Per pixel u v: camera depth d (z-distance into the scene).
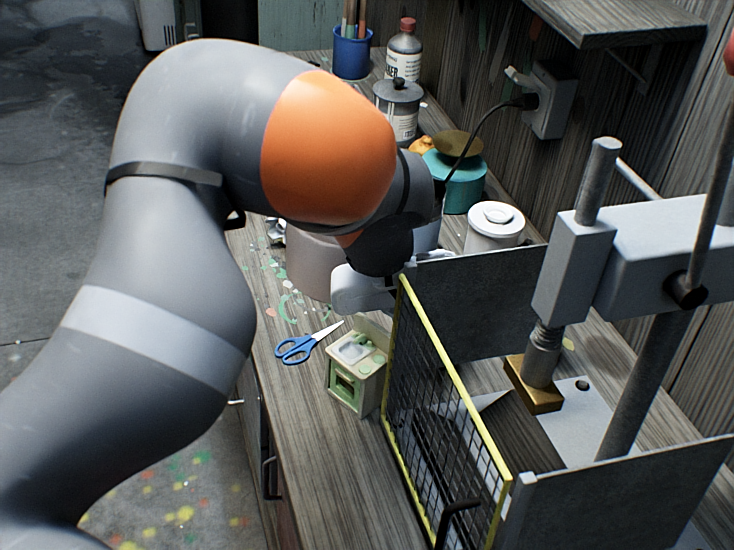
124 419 0.520
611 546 0.880
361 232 1.001
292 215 0.629
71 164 3.170
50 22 4.193
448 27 1.934
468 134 1.611
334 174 0.592
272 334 1.293
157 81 0.616
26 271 2.645
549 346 0.876
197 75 0.604
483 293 1.051
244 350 0.580
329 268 1.312
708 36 1.113
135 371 0.520
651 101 1.242
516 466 1.087
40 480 0.515
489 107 1.775
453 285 1.022
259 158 0.587
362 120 0.599
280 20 2.462
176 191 0.583
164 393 0.527
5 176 3.064
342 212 0.622
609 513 0.827
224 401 0.576
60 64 3.835
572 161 1.475
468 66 1.848
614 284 0.795
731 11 1.074
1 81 3.645
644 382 0.982
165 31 3.911
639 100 1.269
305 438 1.132
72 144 3.287
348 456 1.114
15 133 3.313
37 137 3.304
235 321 0.565
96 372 0.518
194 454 2.121
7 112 3.437
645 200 1.286
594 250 0.780
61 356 0.529
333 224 0.683
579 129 1.439
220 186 0.594
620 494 0.807
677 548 1.035
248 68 0.600
